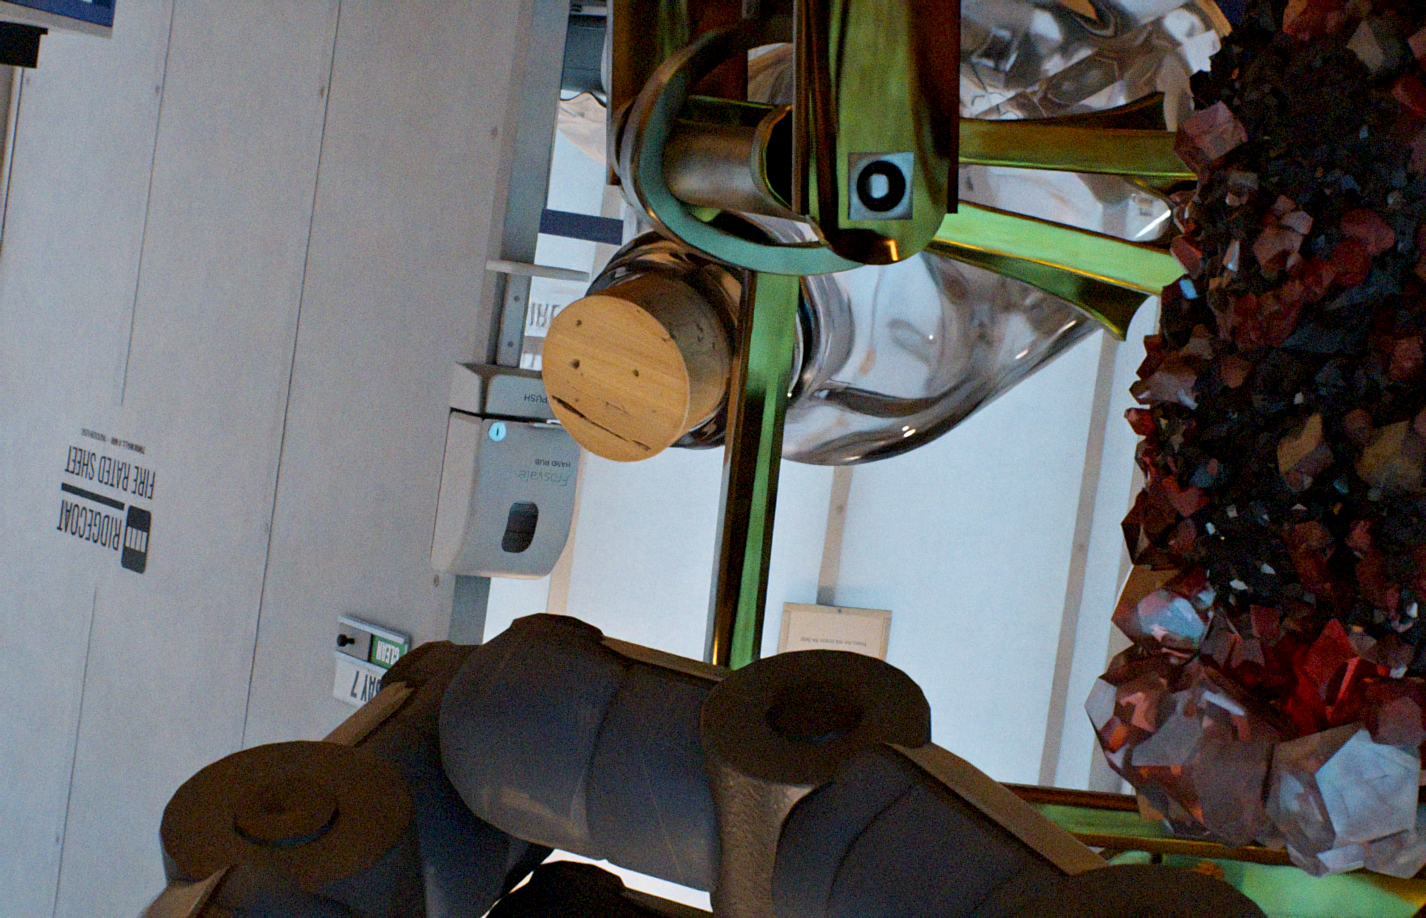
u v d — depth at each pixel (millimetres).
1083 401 8061
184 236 6194
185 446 6127
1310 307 167
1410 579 164
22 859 6517
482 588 5387
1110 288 361
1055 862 267
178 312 6189
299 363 5820
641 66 355
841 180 301
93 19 5344
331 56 5814
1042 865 266
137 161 6366
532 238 5361
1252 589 169
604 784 285
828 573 7798
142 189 6338
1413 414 165
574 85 6999
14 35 5248
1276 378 167
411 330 5539
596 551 7531
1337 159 166
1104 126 359
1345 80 166
